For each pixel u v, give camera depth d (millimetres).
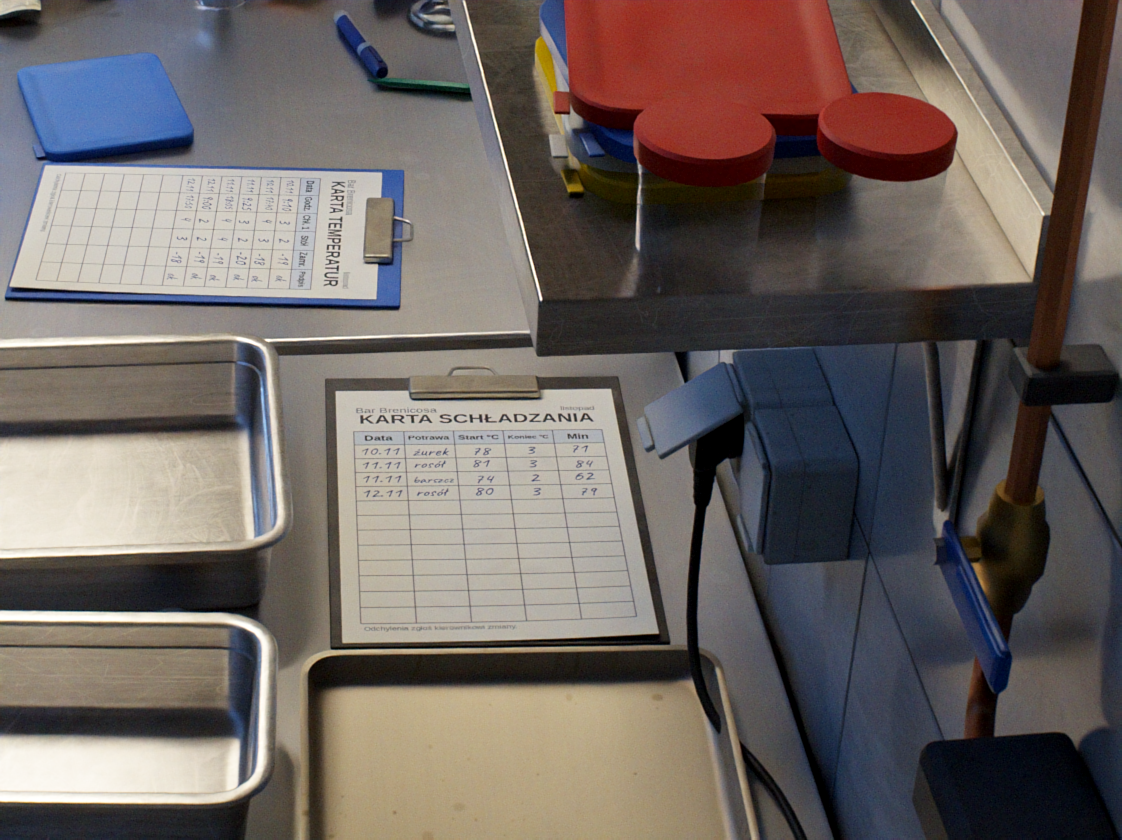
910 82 1301
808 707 1618
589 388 1914
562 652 1616
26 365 1840
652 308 1113
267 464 1743
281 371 1931
